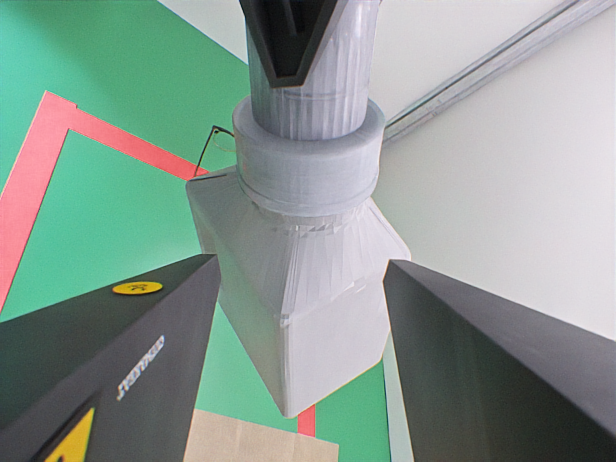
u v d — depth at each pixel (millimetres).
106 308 60
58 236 477
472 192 792
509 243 700
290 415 229
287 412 226
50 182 492
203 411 523
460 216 795
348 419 698
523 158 734
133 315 58
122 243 528
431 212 853
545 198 679
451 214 813
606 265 581
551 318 64
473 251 748
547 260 644
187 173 642
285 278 160
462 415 62
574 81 709
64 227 485
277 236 161
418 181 911
